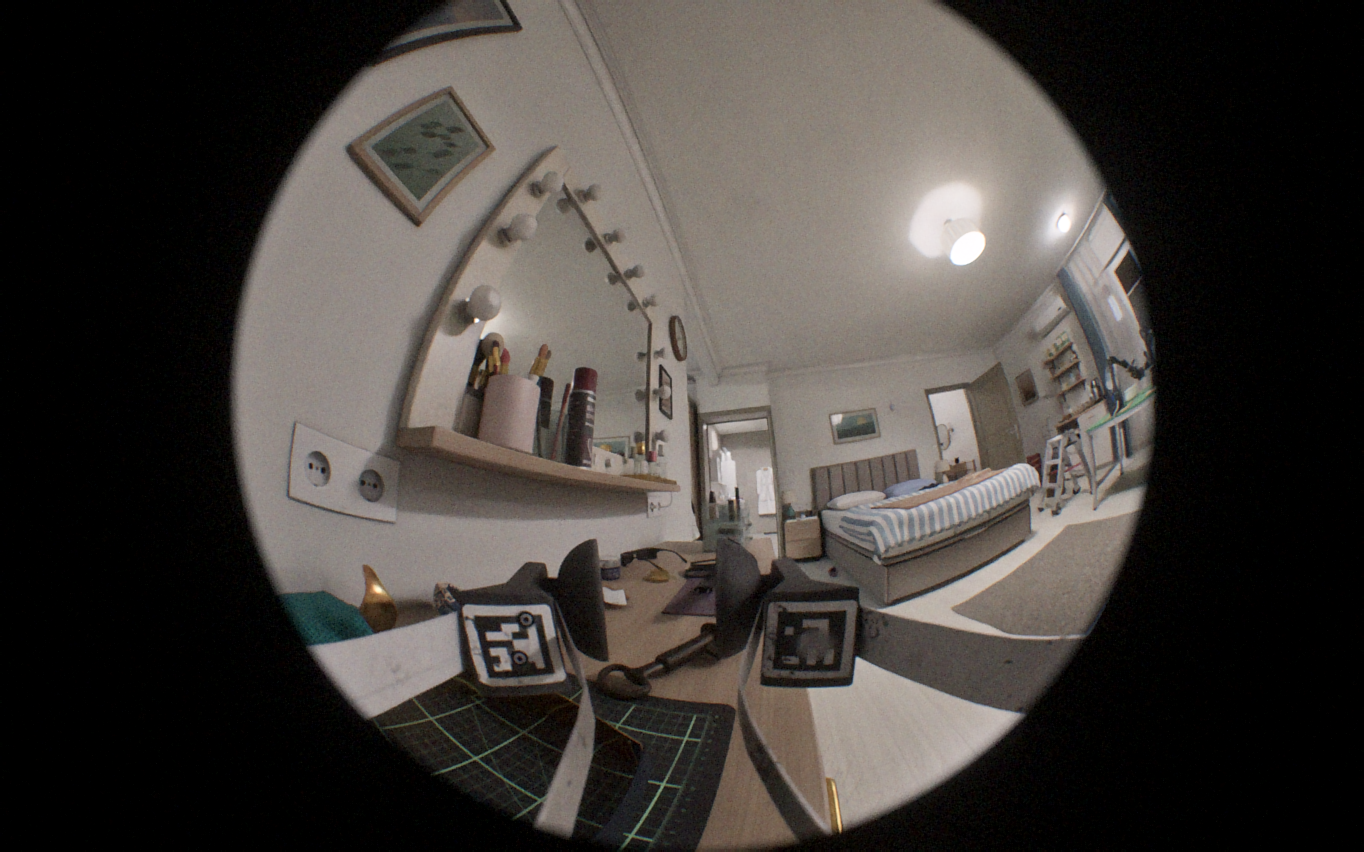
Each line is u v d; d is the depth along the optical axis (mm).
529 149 442
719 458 5309
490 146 309
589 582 55
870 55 459
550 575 443
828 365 4001
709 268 2250
